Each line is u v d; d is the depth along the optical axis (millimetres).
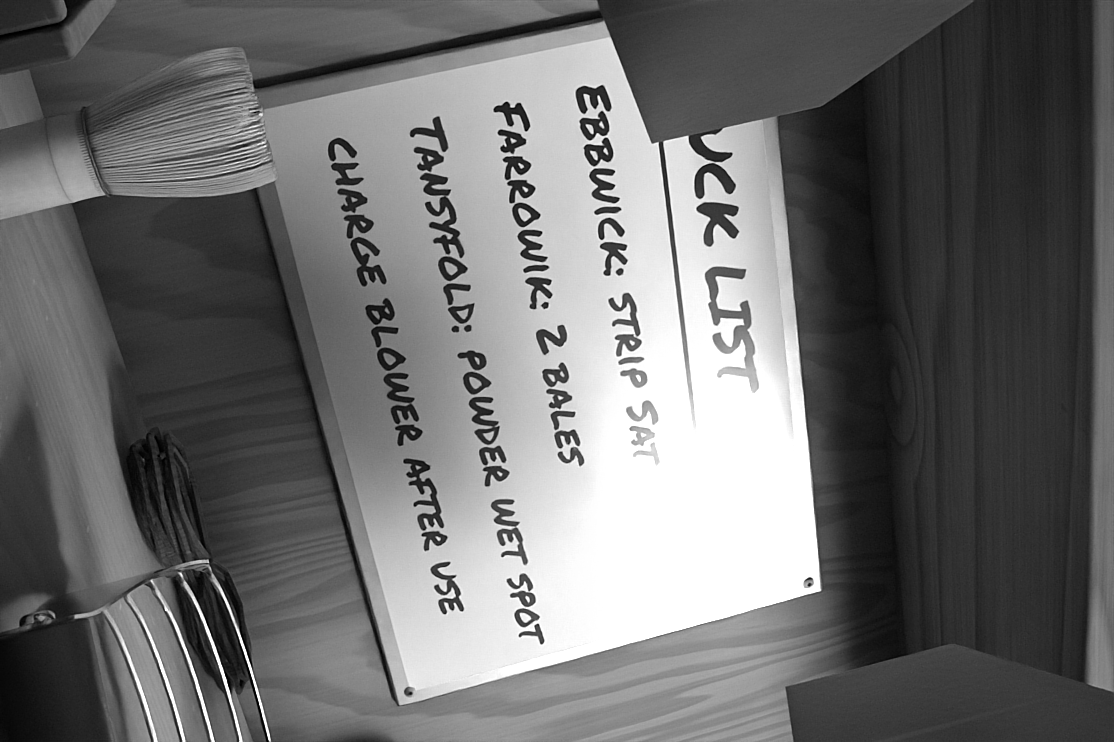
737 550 759
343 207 629
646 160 654
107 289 625
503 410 690
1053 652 608
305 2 594
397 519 701
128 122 432
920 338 674
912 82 610
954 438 662
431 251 648
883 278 703
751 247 686
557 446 706
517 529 720
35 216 525
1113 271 498
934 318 651
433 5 608
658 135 68
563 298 673
